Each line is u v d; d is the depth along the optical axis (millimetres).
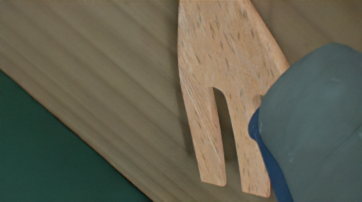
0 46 349
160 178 364
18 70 357
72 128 372
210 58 267
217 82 276
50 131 365
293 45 253
